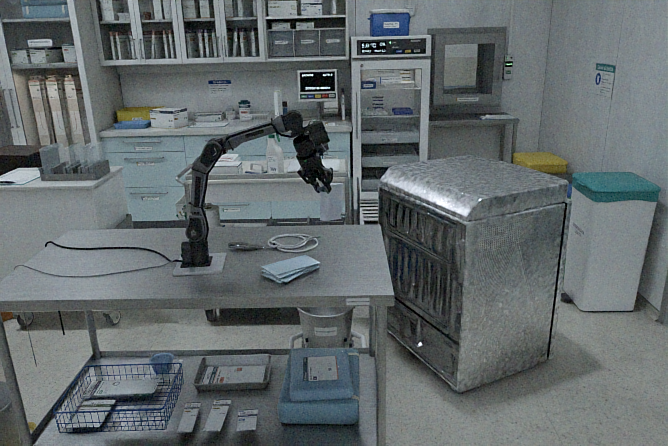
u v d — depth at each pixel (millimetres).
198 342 3186
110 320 3353
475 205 2362
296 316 3446
